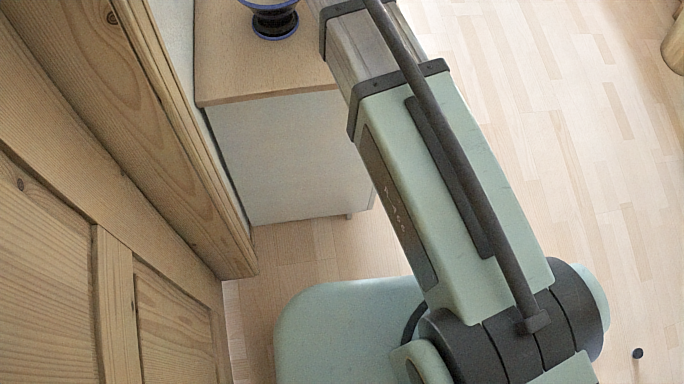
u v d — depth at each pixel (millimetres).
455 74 1921
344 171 1312
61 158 537
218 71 904
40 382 406
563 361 379
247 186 1302
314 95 949
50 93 516
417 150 434
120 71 544
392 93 451
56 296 482
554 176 1786
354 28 483
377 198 1731
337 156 1220
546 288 399
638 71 1990
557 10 2081
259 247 1657
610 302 1624
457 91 456
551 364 376
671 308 1617
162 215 990
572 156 1819
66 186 544
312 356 544
